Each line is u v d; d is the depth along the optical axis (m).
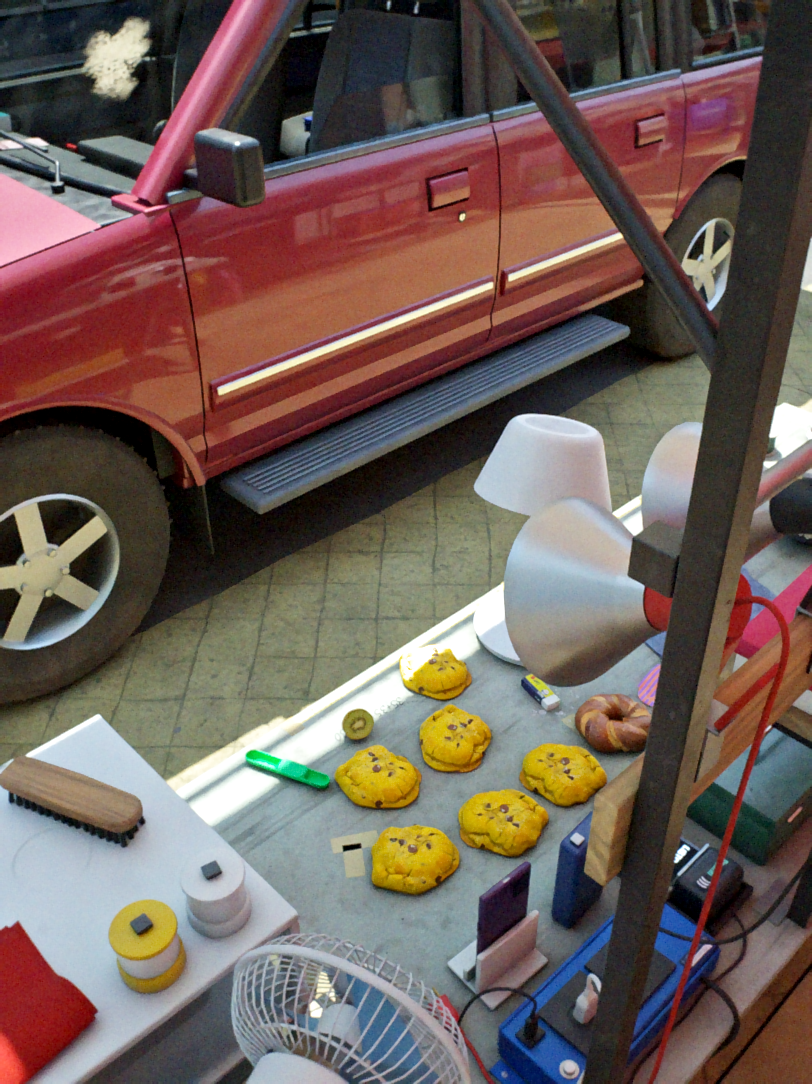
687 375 4.055
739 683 0.725
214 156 2.116
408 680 1.510
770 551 1.789
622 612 0.679
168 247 2.266
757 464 0.495
